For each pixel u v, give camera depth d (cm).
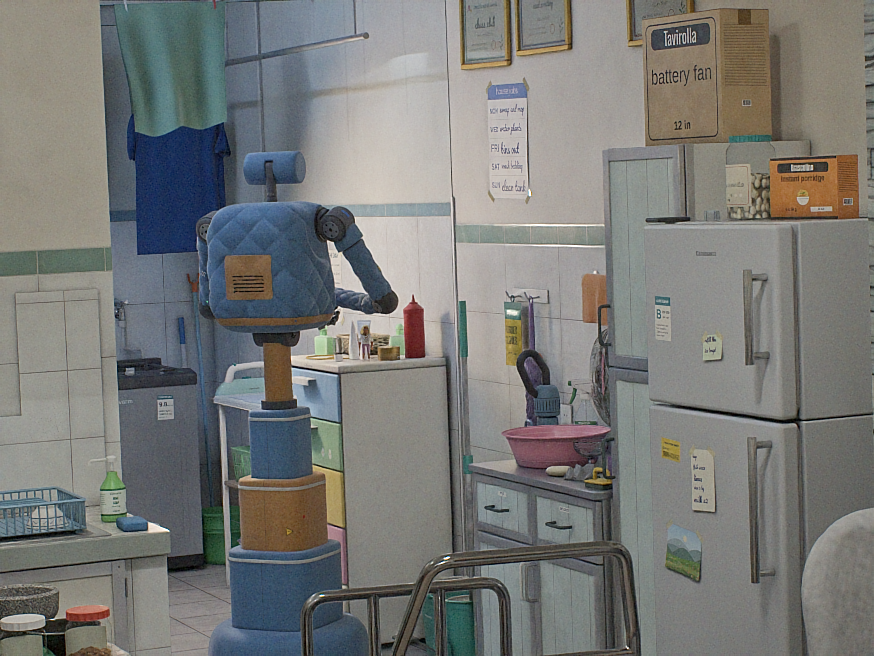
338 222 746.6
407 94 830.7
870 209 199.3
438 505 810.3
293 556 750.0
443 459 810.3
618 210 606.0
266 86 968.2
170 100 882.6
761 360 502.4
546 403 715.8
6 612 431.4
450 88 796.5
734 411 514.5
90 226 624.8
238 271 748.3
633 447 606.4
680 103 597.5
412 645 808.0
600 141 697.6
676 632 544.9
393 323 854.1
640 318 598.6
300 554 750.6
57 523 578.3
